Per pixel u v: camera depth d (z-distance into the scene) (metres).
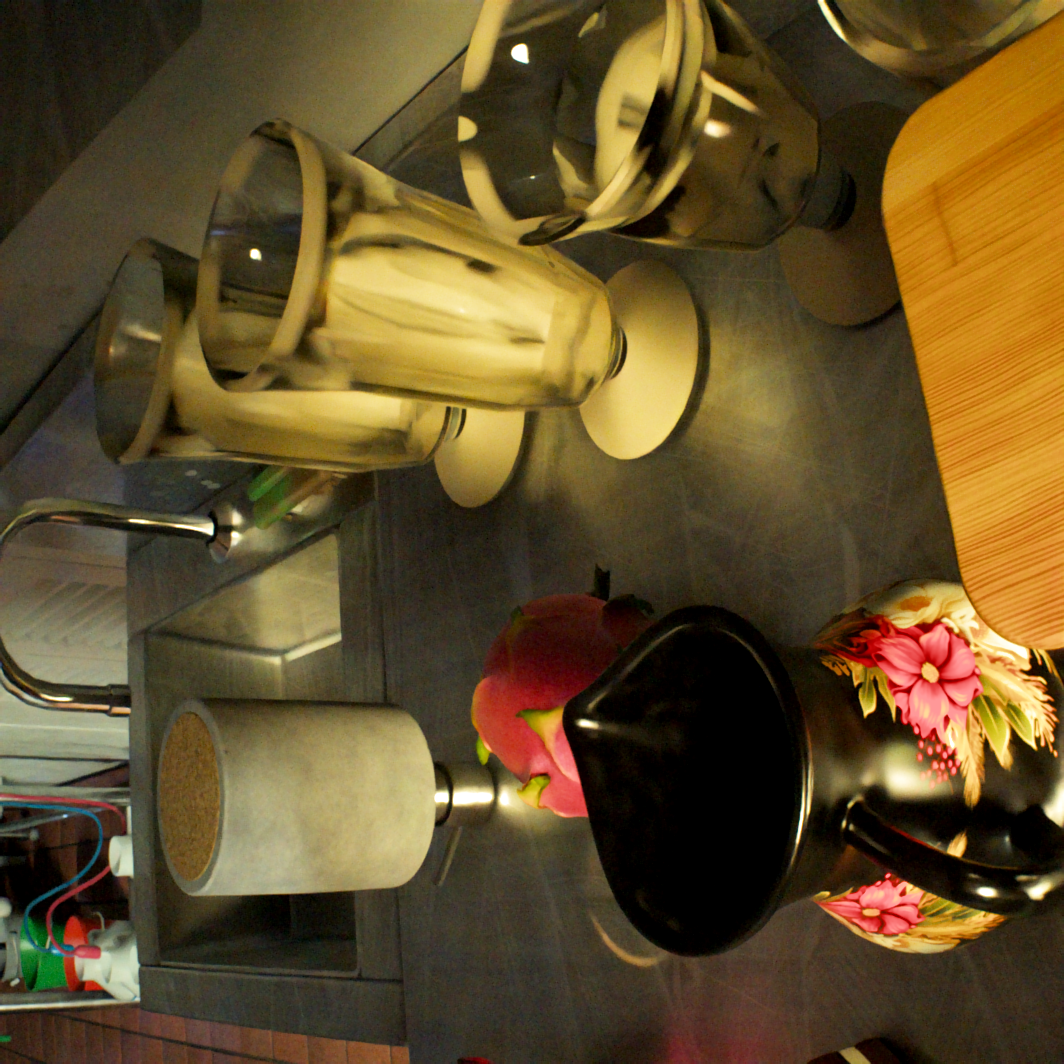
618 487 0.526
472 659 0.596
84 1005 2.520
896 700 0.301
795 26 0.465
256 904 1.029
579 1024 0.516
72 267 0.656
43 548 1.096
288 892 0.500
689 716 0.323
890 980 0.397
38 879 3.854
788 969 0.432
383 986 0.705
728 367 0.481
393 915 0.701
